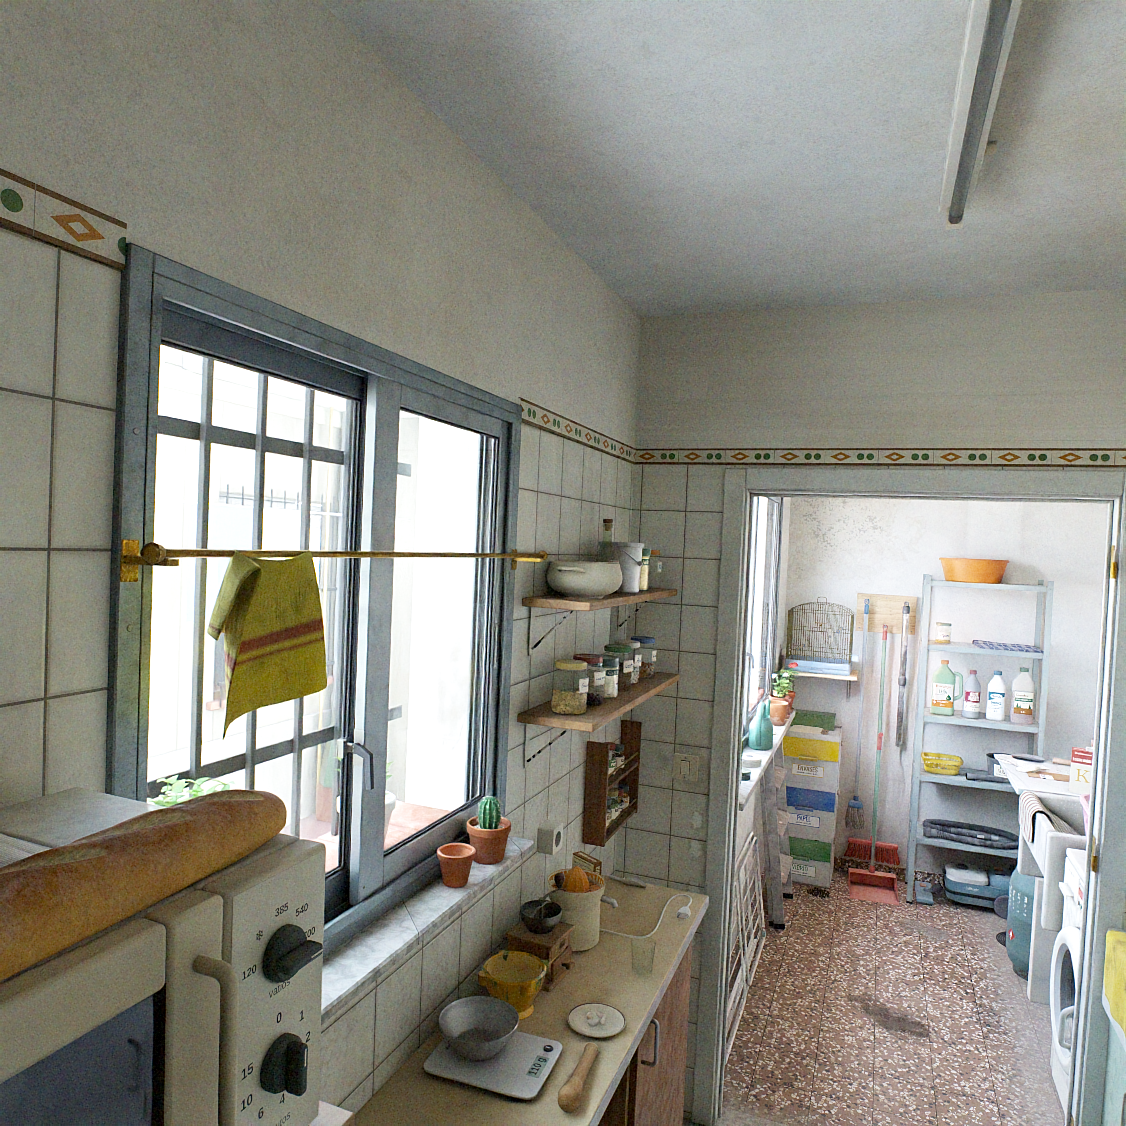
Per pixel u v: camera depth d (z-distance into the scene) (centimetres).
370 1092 136.3
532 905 182.6
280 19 104.1
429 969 153.3
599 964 183.4
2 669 75.0
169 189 89.7
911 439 230.8
